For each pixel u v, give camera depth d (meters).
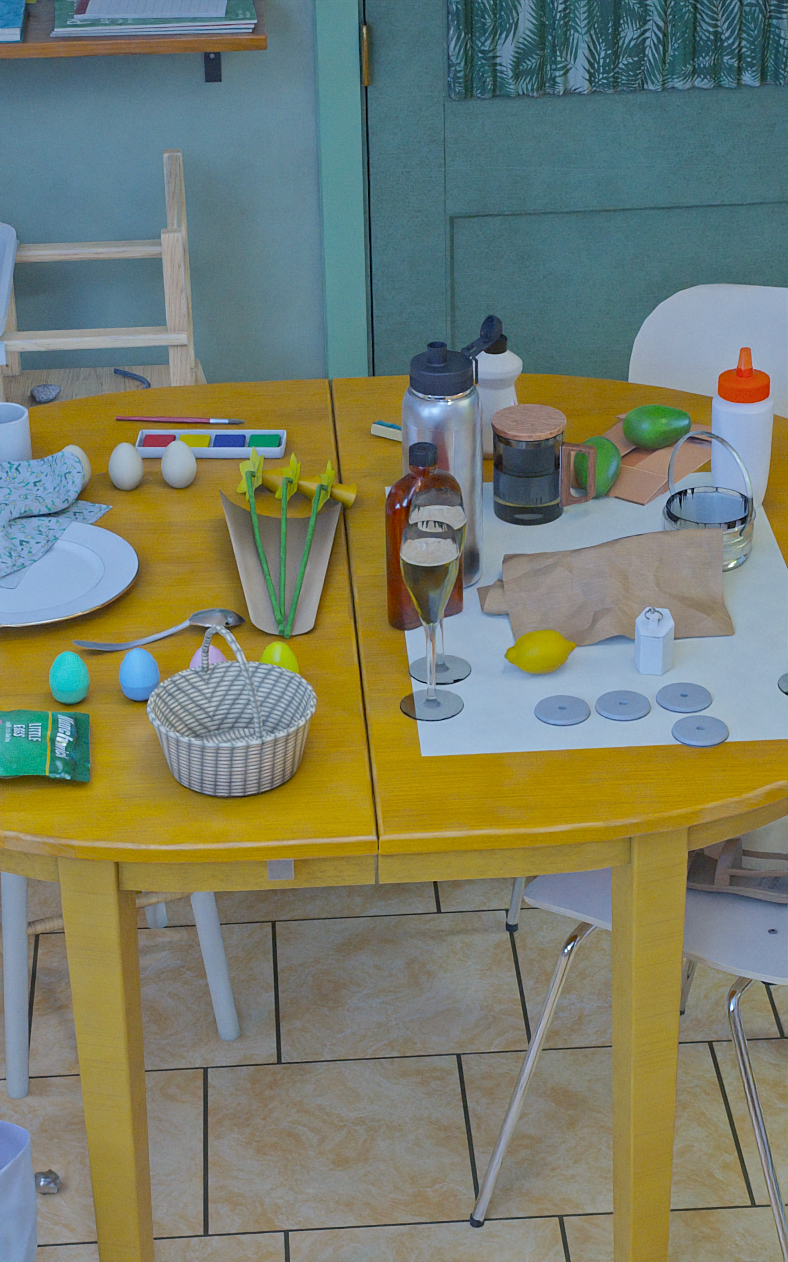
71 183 4.366
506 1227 3.463
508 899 4.081
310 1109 3.670
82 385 4.321
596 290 4.510
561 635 3.129
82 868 2.955
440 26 4.285
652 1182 3.198
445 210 4.422
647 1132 3.161
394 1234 3.456
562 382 3.844
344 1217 3.486
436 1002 3.867
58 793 2.946
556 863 2.972
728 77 4.333
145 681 3.085
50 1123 3.658
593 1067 3.734
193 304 4.469
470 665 3.164
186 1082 3.725
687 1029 3.803
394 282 4.471
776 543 3.409
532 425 3.424
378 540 3.441
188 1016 3.852
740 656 3.168
